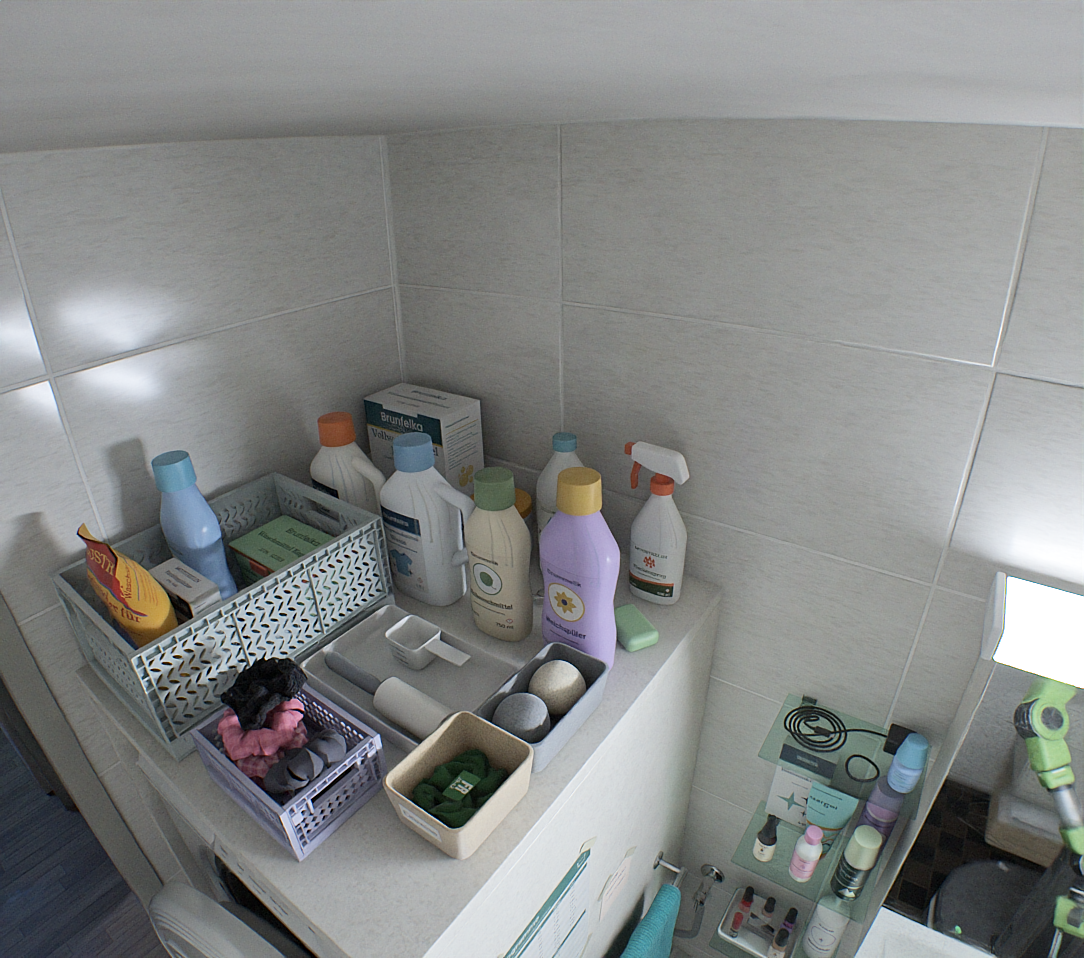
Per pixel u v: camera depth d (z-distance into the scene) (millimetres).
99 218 738
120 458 837
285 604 804
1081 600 678
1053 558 717
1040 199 600
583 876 820
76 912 2066
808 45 289
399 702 744
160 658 700
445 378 1203
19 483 732
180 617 779
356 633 892
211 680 807
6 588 741
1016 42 245
